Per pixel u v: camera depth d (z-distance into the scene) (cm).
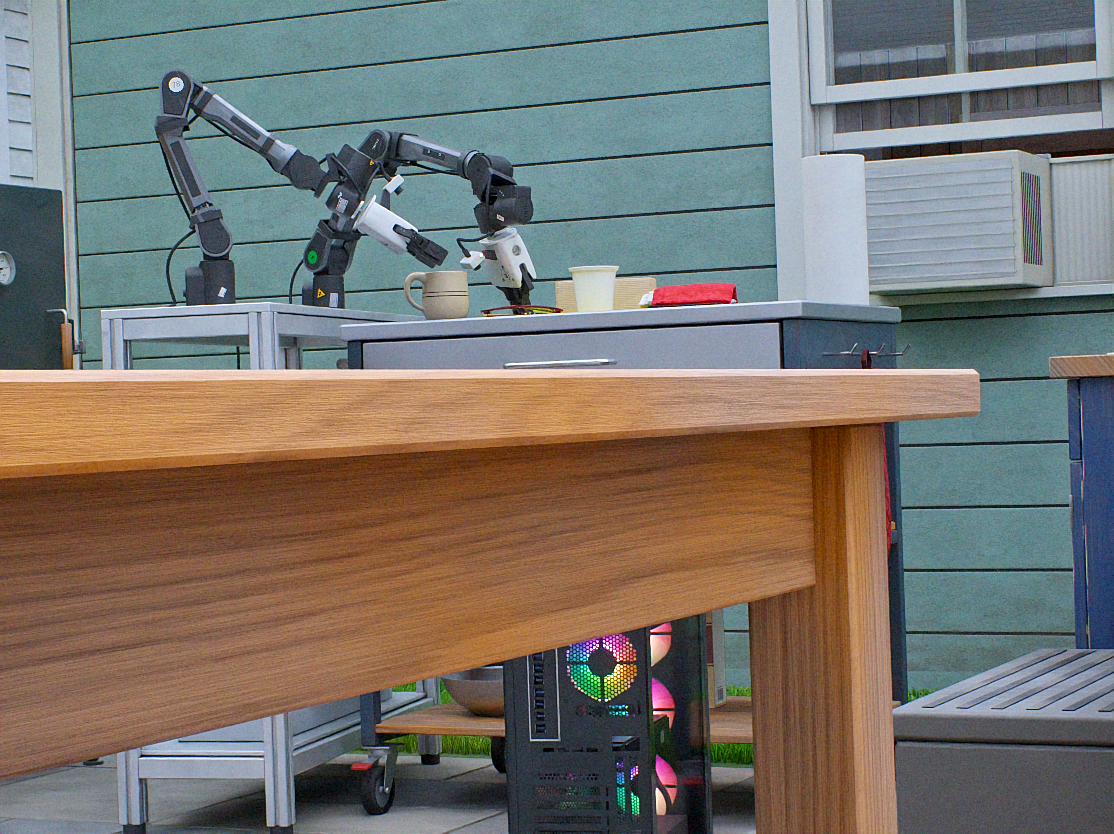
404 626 87.2
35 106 707.2
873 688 128.2
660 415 93.6
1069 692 282.6
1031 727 266.2
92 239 701.2
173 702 74.2
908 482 596.7
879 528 129.9
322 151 667.3
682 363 417.6
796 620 127.2
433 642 89.2
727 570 115.4
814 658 126.8
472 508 92.2
